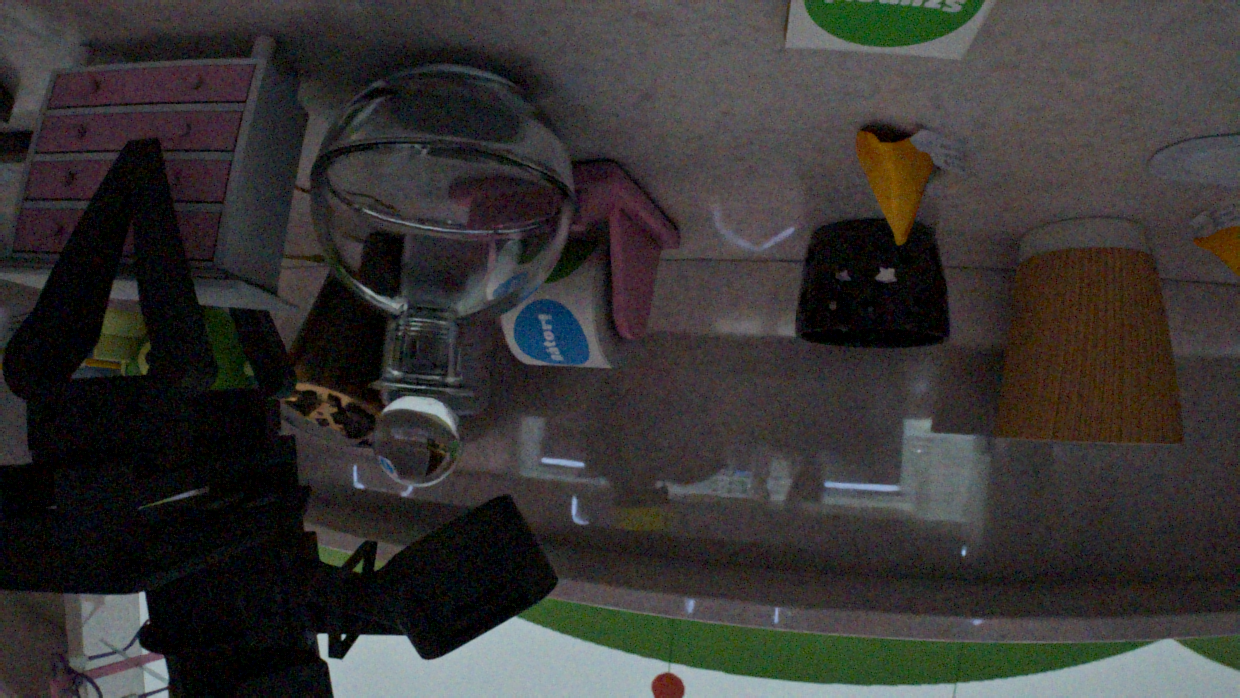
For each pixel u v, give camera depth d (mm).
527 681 415
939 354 363
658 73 182
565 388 432
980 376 353
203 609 144
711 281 411
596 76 187
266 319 201
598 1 147
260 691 143
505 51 174
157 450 115
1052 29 127
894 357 371
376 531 394
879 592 321
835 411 378
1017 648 323
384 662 451
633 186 274
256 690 142
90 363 399
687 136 227
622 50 170
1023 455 340
